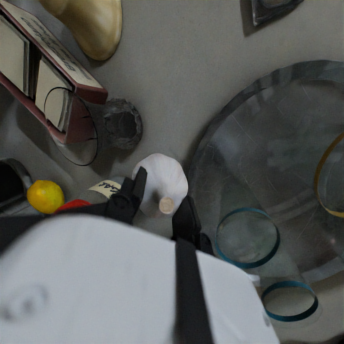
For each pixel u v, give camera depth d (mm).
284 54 140
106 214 61
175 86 171
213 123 167
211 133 178
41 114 176
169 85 172
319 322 294
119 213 64
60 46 166
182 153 203
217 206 224
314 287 257
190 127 187
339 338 305
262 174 191
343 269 229
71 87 152
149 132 200
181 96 174
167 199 92
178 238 56
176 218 131
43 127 231
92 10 133
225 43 146
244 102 162
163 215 131
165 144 203
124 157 224
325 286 251
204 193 219
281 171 184
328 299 263
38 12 165
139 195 80
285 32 134
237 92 162
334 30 126
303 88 146
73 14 125
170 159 133
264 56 144
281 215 209
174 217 136
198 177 210
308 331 314
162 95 178
